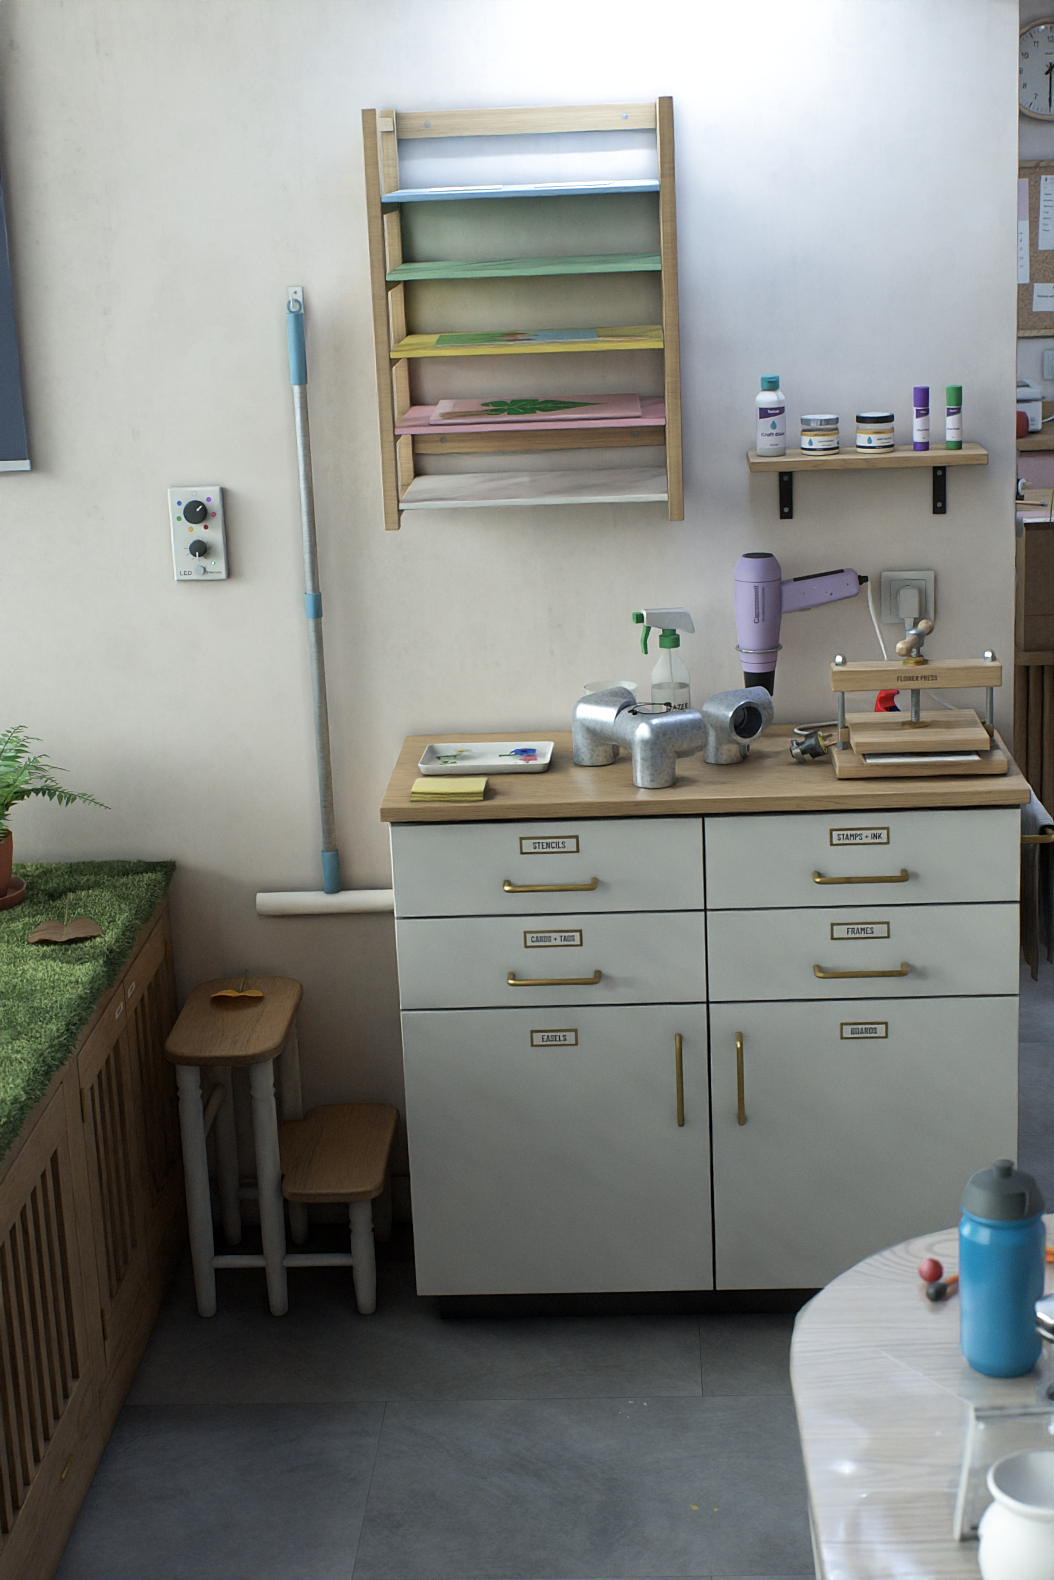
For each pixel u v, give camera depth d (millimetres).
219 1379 3735
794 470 3768
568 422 3589
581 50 3741
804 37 3722
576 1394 3646
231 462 3926
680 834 3606
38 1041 3265
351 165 3799
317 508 3940
